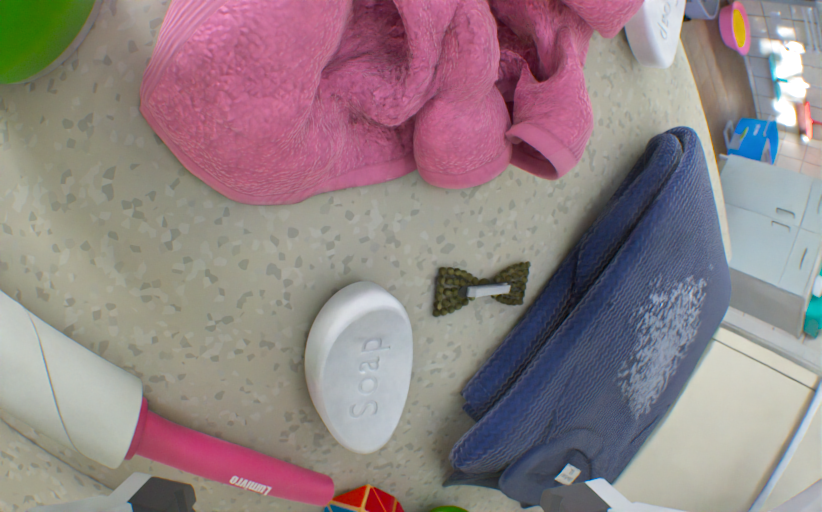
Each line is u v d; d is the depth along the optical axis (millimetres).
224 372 213
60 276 160
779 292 1520
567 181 291
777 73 1980
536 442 281
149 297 185
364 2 184
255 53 131
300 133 163
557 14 193
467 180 211
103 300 174
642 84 307
